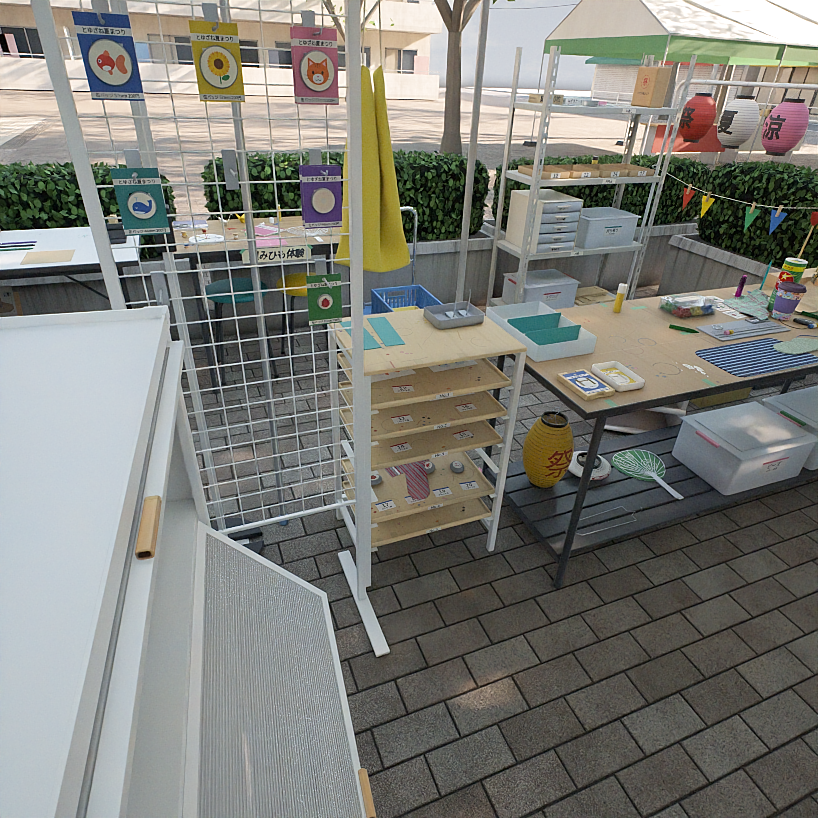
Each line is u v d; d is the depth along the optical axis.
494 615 1.645
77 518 0.411
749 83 2.850
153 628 0.688
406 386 1.495
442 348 1.438
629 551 1.889
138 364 0.620
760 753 1.335
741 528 2.012
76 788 0.264
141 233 0.927
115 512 0.418
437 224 3.455
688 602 1.713
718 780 1.283
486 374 1.574
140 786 0.538
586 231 3.250
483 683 1.461
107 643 0.334
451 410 1.587
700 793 1.255
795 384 2.993
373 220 1.379
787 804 1.243
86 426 0.513
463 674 1.480
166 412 0.573
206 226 2.591
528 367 1.512
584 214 3.300
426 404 1.610
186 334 1.408
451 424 1.520
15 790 0.258
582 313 1.858
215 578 0.821
